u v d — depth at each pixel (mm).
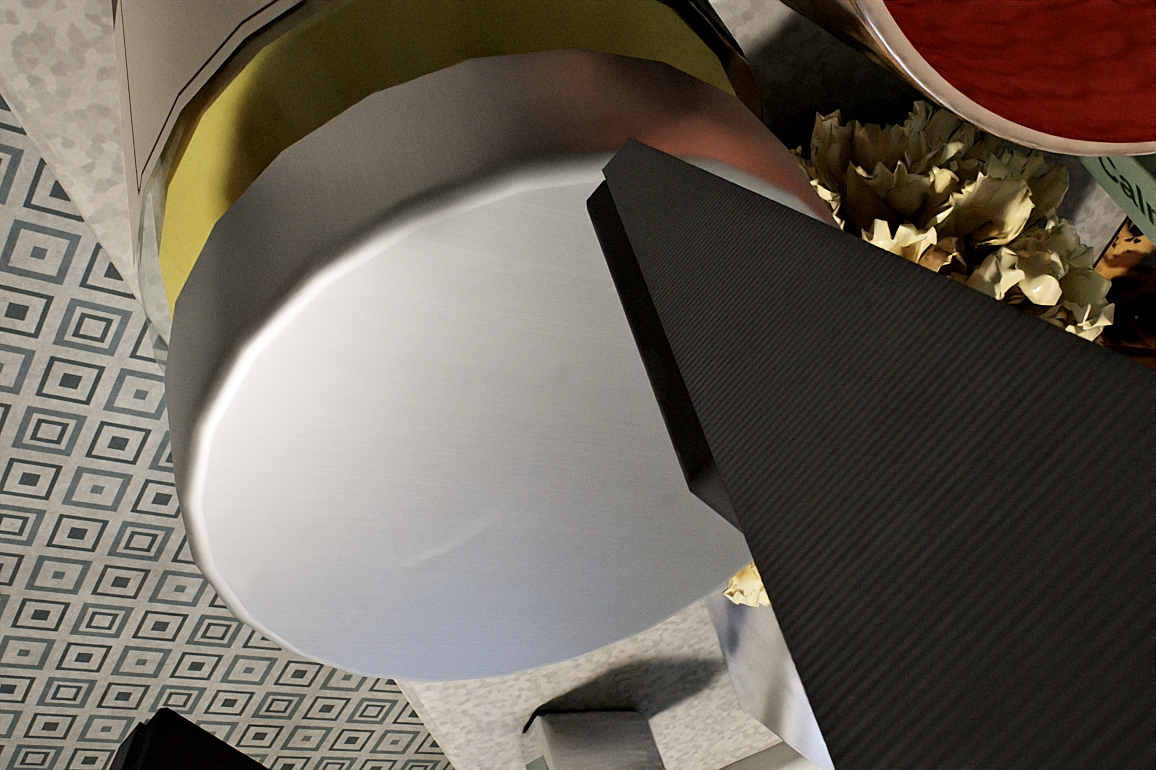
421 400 111
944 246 213
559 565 134
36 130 197
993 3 197
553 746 350
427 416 113
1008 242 224
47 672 1554
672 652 361
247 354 102
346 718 1830
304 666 1715
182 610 1559
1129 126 162
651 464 128
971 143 244
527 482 124
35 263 1172
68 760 1684
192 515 112
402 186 99
